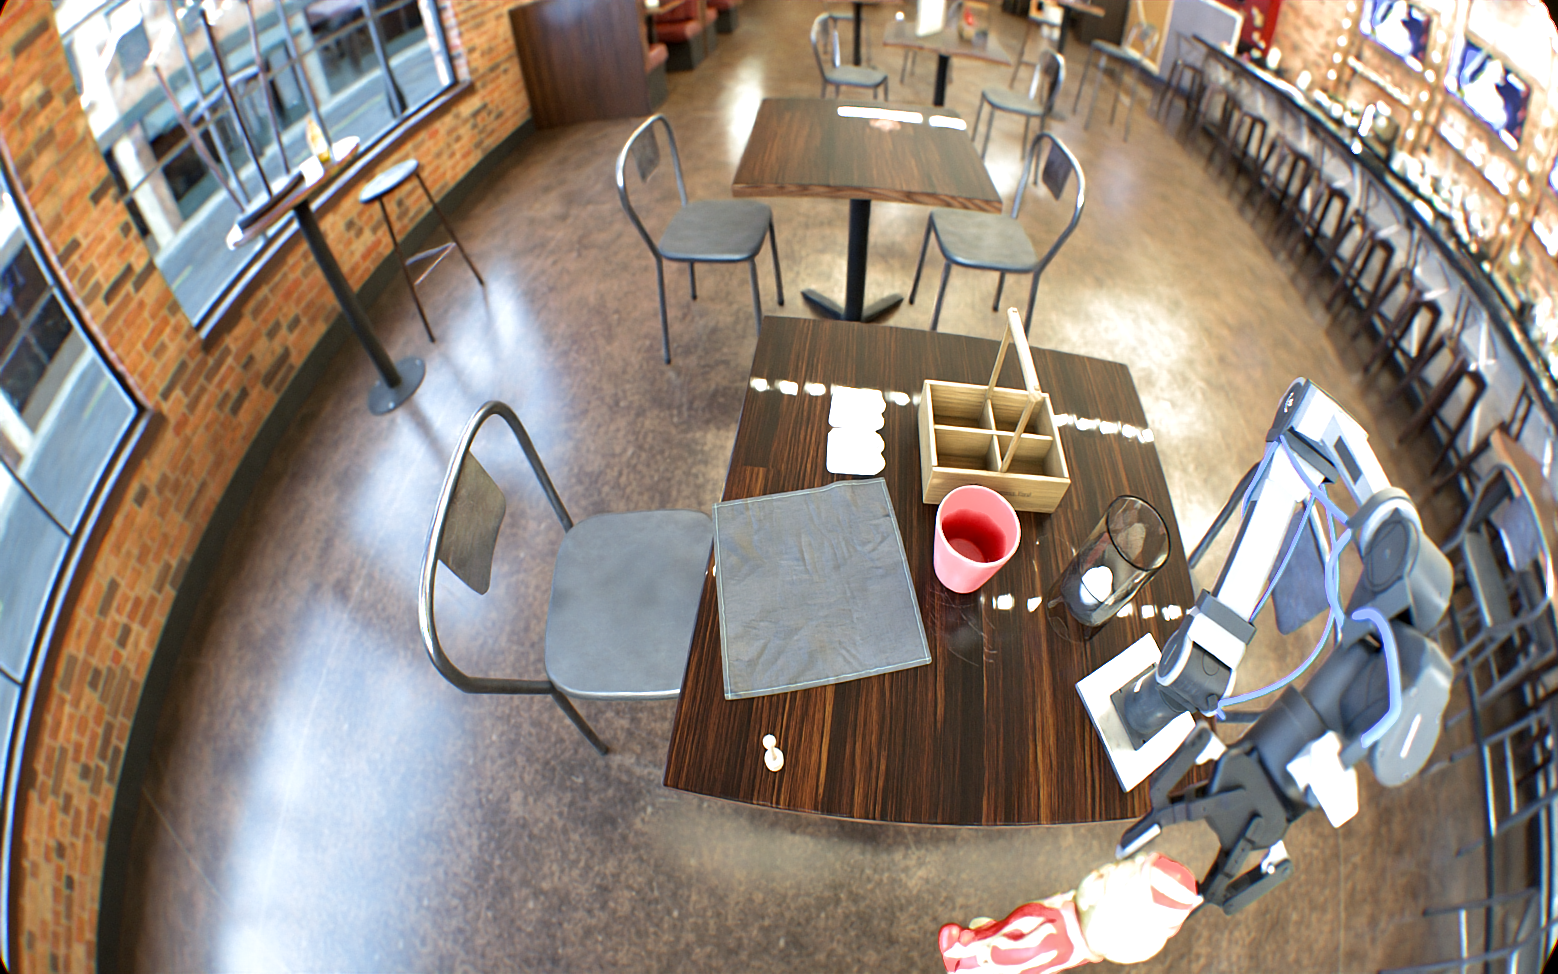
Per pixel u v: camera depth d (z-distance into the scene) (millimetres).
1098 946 236
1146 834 268
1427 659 119
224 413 1620
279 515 1744
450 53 2780
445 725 1296
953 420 818
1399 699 124
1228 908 209
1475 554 648
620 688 921
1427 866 582
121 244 849
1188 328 2144
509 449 1858
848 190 1292
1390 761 126
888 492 758
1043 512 727
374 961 877
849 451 797
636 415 1911
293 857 996
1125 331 2113
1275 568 725
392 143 2402
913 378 883
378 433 1965
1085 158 3287
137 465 1110
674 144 1773
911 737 573
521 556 1606
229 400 1644
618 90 3654
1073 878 1015
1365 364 1981
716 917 1044
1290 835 907
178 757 1075
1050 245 2505
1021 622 639
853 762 562
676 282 2361
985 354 913
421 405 2036
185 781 1030
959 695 595
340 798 1135
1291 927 745
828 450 801
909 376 886
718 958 988
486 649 1431
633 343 2137
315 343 2187
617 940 1006
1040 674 599
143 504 1156
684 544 1087
